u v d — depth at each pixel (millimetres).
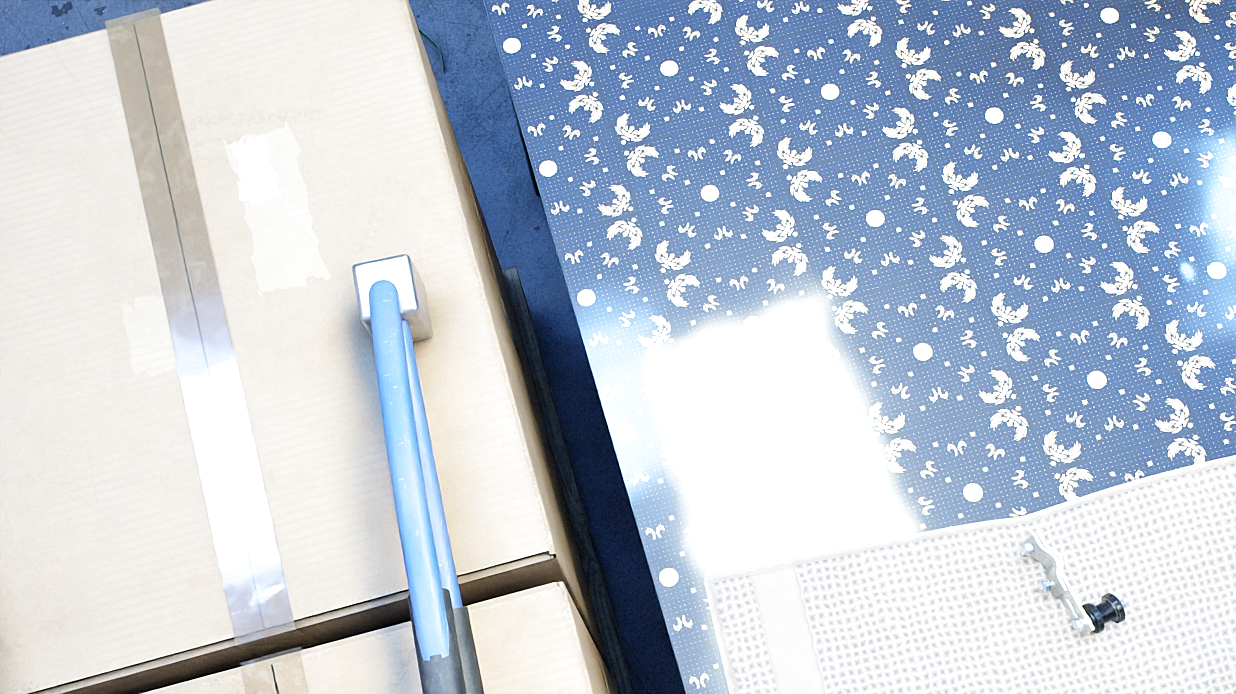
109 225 1097
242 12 1139
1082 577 1081
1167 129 1170
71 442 1056
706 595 1094
